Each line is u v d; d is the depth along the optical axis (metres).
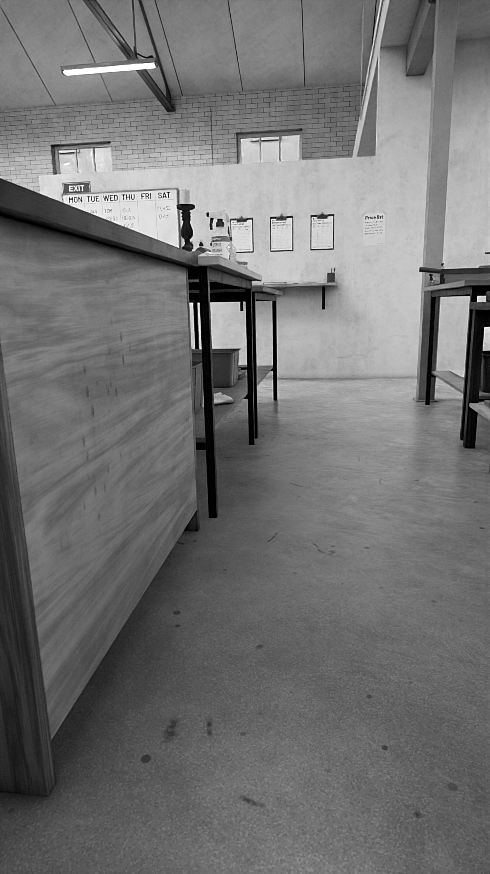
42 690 0.831
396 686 1.082
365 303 5.460
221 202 5.416
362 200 5.240
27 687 0.807
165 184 5.447
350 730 0.973
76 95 10.815
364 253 5.350
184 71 10.194
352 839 0.775
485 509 1.995
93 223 0.924
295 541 1.759
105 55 9.951
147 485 1.315
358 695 1.060
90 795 0.854
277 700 1.051
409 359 5.531
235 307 5.641
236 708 1.033
